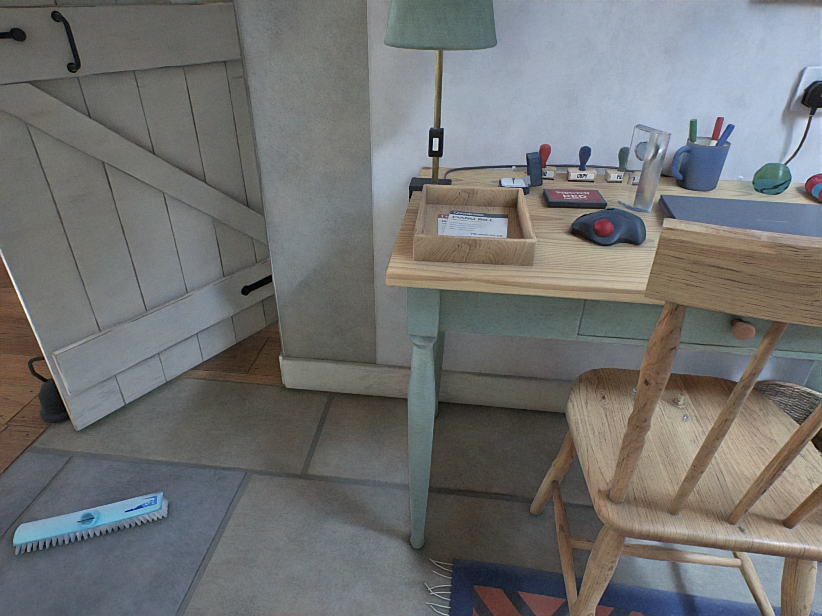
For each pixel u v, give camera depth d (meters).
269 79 1.249
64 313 1.398
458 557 1.223
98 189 1.367
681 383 1.057
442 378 1.619
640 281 0.805
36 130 1.222
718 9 1.081
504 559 1.221
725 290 0.525
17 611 1.116
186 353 1.745
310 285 1.524
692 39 1.112
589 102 1.194
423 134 1.272
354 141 1.299
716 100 1.164
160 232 1.538
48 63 1.183
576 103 1.198
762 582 1.187
